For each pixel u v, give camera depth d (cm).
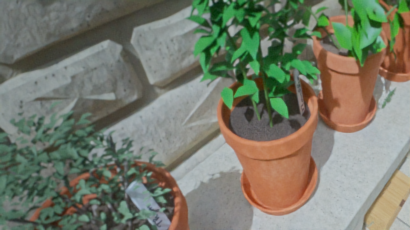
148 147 44.7
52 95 33.0
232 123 40.9
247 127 40.6
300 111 42.3
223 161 54.5
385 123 63.7
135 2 36.5
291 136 36.9
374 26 37.6
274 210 45.8
